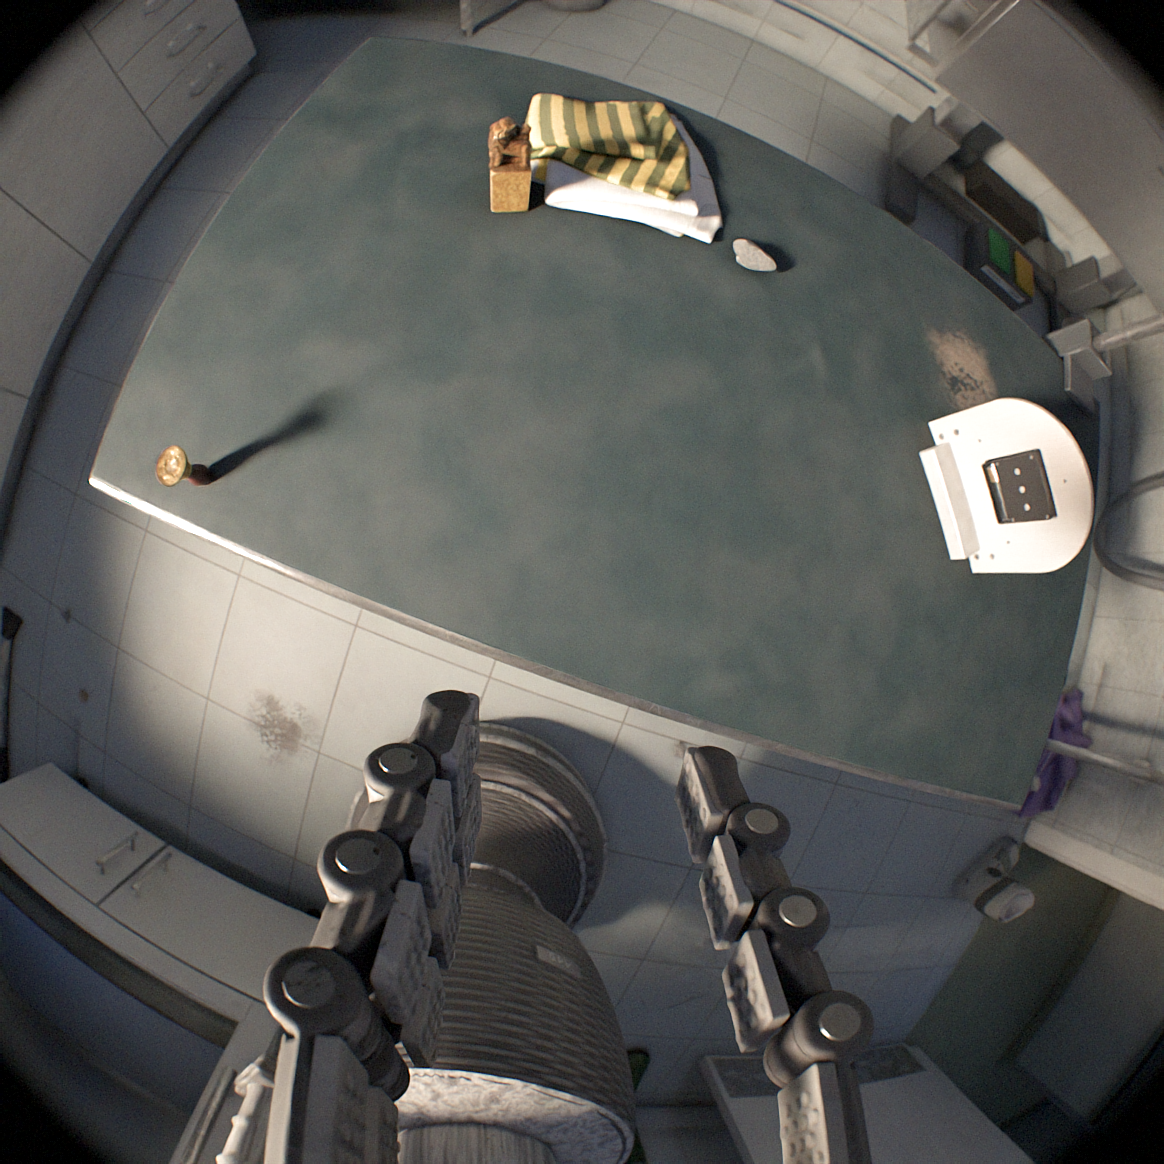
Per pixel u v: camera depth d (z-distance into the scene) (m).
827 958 1.251
